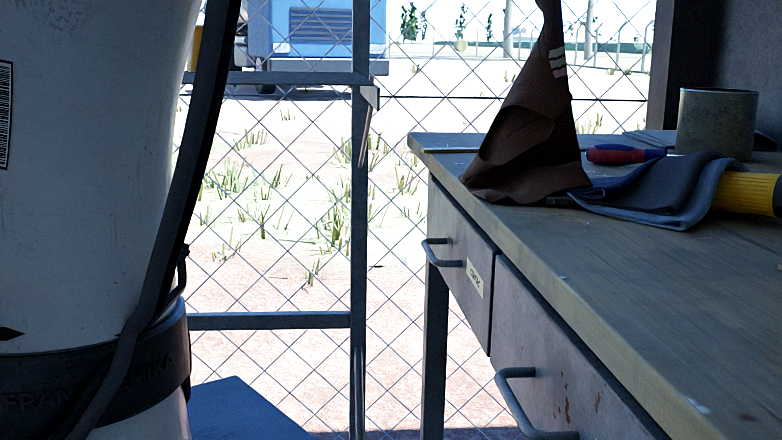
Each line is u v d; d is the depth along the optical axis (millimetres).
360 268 1388
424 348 1401
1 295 290
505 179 832
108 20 257
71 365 300
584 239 633
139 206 313
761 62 1291
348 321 1416
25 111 269
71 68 265
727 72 1400
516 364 760
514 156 780
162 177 327
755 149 1214
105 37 262
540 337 679
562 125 809
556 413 634
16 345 296
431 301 1364
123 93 284
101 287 305
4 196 280
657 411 374
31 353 299
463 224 1025
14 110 268
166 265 297
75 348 305
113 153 294
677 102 1442
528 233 650
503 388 656
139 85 288
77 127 280
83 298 302
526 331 724
